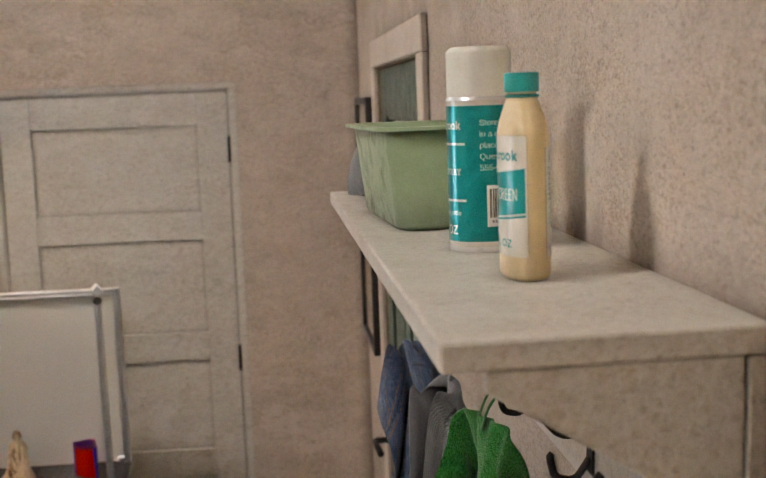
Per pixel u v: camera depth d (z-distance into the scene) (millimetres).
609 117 1041
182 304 3904
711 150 802
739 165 755
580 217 1157
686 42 839
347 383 3966
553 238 1167
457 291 870
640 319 737
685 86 846
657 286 859
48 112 3762
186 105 3808
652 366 705
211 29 3764
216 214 3865
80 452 3395
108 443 3316
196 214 3858
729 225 777
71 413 3518
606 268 956
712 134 799
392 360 1815
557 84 1222
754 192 733
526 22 1351
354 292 3928
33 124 3761
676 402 710
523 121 886
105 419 3306
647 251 953
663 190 906
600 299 814
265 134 3827
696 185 834
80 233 3823
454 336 707
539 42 1292
